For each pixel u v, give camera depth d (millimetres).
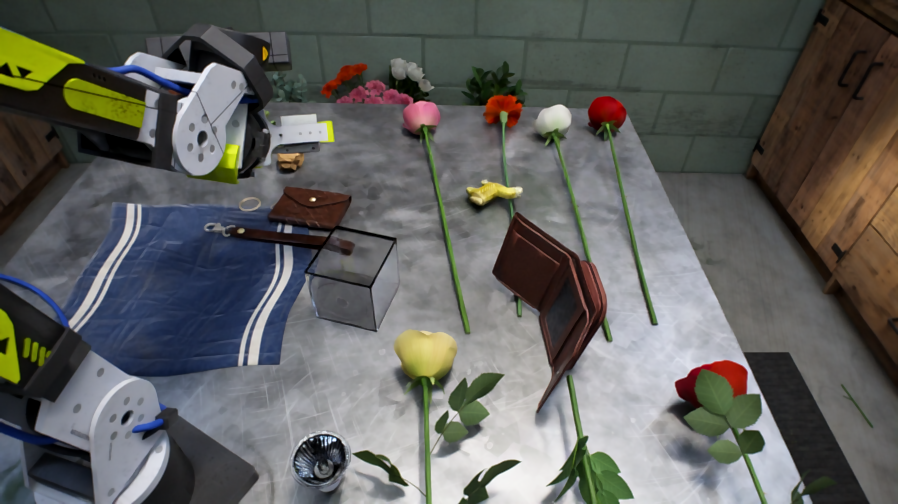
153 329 578
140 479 378
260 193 762
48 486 365
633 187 801
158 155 341
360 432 501
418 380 510
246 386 532
